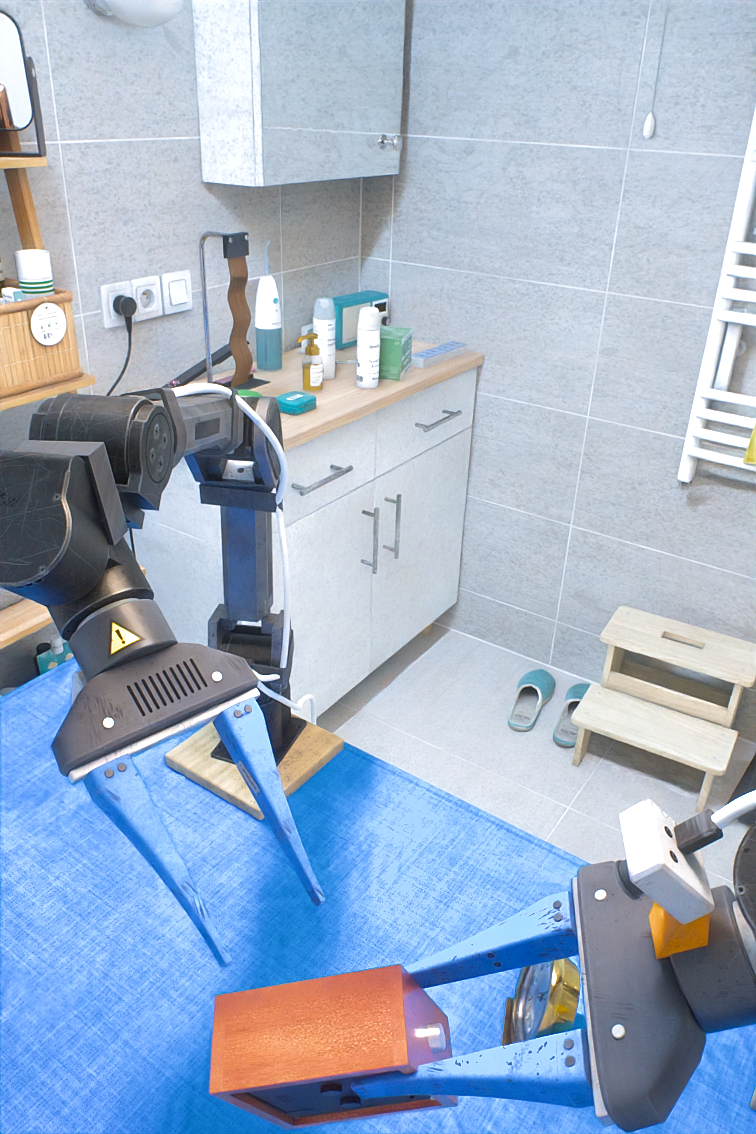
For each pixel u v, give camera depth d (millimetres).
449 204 2125
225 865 890
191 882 455
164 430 540
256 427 769
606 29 1776
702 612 2168
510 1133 665
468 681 2432
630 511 2172
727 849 1909
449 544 2427
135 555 1827
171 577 1800
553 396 2169
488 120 1989
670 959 376
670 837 350
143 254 1734
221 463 841
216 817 948
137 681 487
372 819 952
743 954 354
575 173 1926
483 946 440
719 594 2124
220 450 727
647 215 1875
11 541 438
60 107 1492
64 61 1472
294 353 2174
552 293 2065
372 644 2221
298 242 2108
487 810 1995
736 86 1686
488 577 2507
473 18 1918
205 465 837
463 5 1919
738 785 2049
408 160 2140
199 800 970
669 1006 359
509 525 2395
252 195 1933
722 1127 673
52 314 1349
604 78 1815
